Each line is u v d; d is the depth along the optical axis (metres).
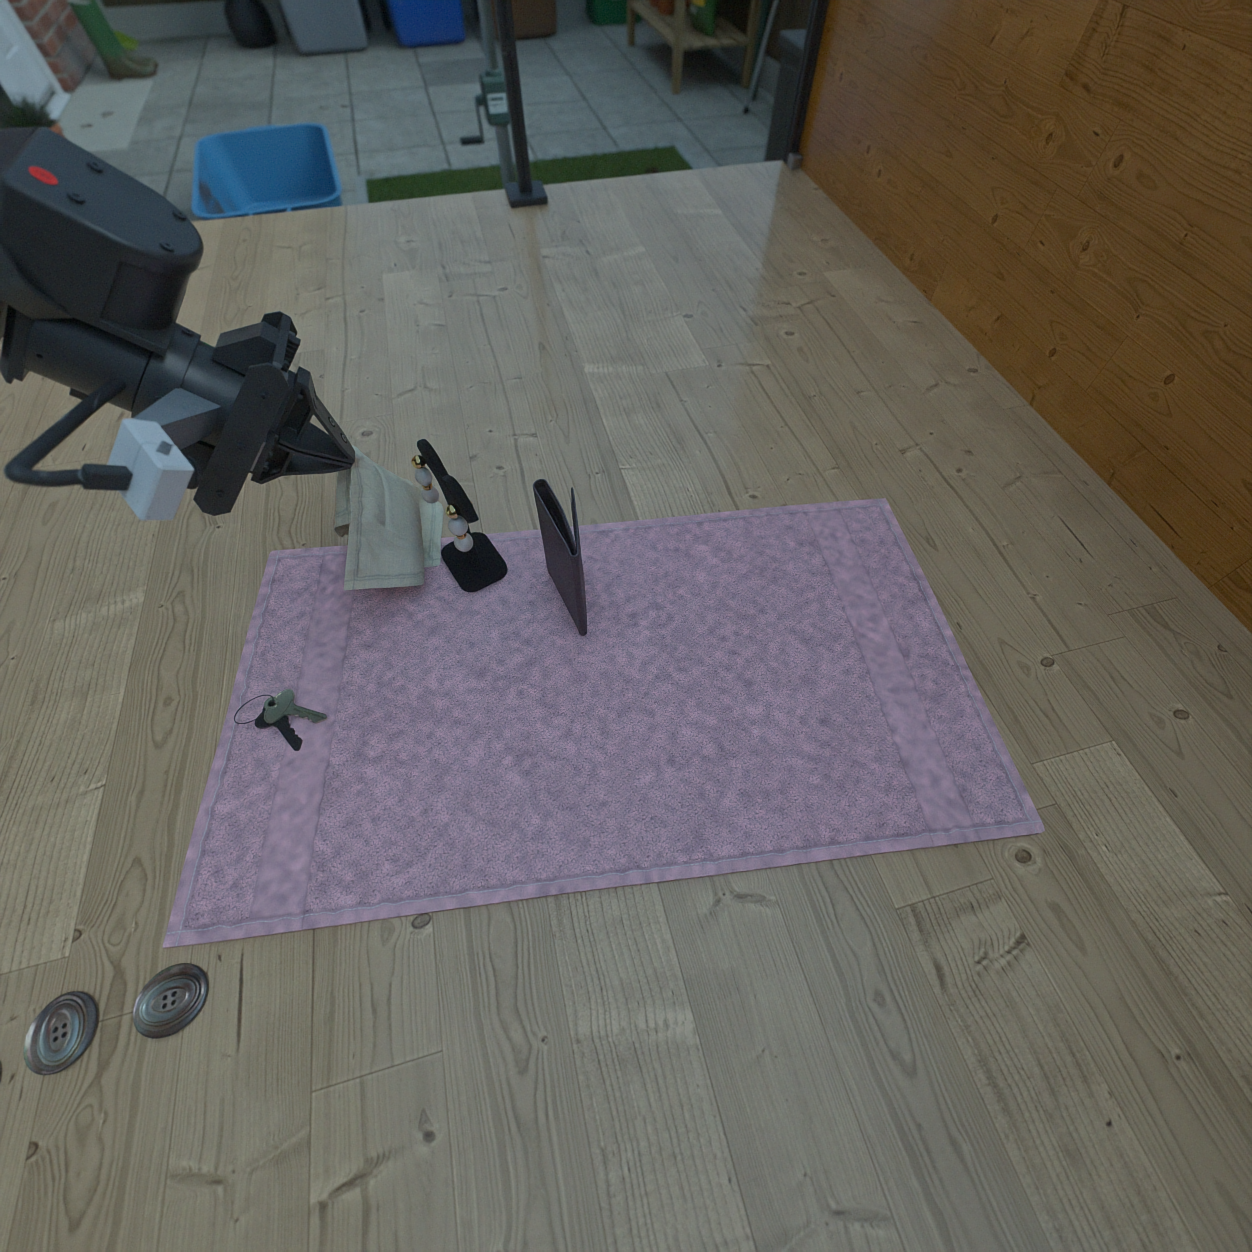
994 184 0.671
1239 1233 0.316
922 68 0.733
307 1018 0.363
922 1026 0.364
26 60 3.328
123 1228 0.312
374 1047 0.355
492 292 0.804
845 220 0.926
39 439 0.273
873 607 0.526
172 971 0.372
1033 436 0.658
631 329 0.760
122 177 0.298
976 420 0.671
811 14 0.884
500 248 0.867
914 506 0.599
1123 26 0.517
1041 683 0.492
